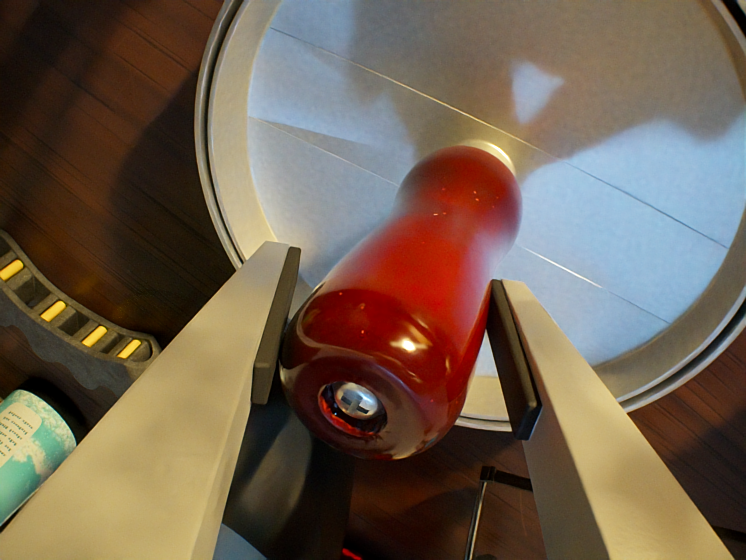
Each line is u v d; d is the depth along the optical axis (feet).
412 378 0.235
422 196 0.340
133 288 0.670
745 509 0.531
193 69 0.495
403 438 0.251
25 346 0.832
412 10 0.393
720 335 0.394
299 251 0.320
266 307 0.261
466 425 0.511
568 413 0.226
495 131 0.418
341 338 0.238
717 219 0.391
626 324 0.459
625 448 0.211
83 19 0.505
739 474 0.513
